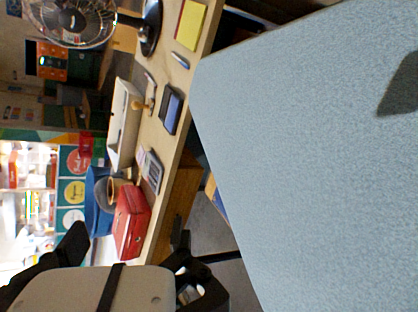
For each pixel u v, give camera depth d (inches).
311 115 10.56
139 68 43.78
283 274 11.61
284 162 11.71
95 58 254.98
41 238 336.97
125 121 40.88
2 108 192.55
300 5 34.63
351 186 9.11
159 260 41.07
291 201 11.32
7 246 323.57
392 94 8.09
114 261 188.66
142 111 41.79
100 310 5.74
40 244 341.11
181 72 30.00
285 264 11.53
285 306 11.47
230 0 25.26
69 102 227.00
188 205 37.23
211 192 65.10
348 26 9.33
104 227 83.02
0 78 233.67
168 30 33.51
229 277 72.21
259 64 13.23
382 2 8.39
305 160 10.76
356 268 8.90
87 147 197.80
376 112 8.47
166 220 37.04
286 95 11.69
